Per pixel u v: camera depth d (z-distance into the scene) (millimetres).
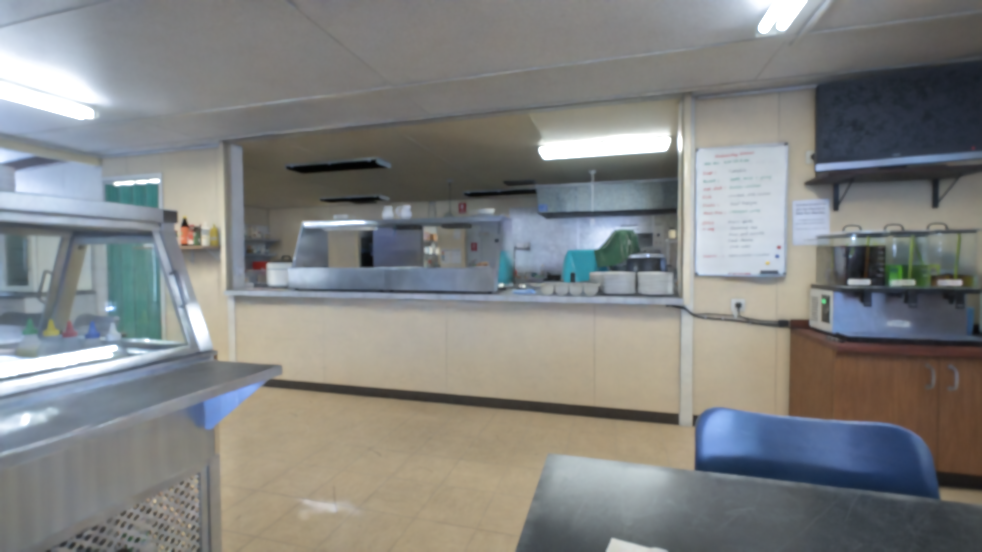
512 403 3347
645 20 2004
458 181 5997
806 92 2759
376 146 4165
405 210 3913
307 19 1983
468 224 3787
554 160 4777
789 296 2816
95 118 3057
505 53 2316
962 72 2353
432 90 2813
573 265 4888
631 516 726
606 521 712
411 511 1988
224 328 4116
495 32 2103
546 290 3277
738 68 2510
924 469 855
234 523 1902
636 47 2257
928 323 2326
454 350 3473
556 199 6247
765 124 2827
